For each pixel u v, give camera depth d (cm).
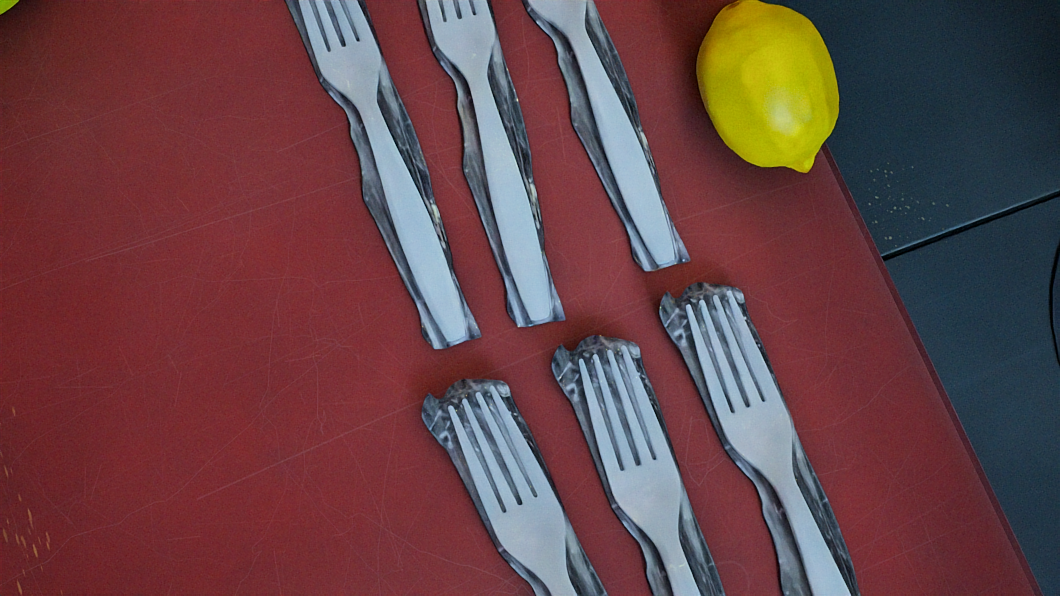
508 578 42.6
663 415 44.5
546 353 45.2
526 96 48.4
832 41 100.8
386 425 44.3
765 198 47.5
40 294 45.6
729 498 43.5
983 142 98.2
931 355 92.7
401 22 49.3
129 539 42.9
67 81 48.3
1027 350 92.9
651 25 49.6
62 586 42.3
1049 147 98.2
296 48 48.9
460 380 44.2
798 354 45.4
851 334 45.9
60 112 47.8
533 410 44.5
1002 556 44.1
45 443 43.9
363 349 45.1
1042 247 95.5
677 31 49.6
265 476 43.6
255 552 42.8
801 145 44.7
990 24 101.6
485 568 42.7
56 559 42.6
